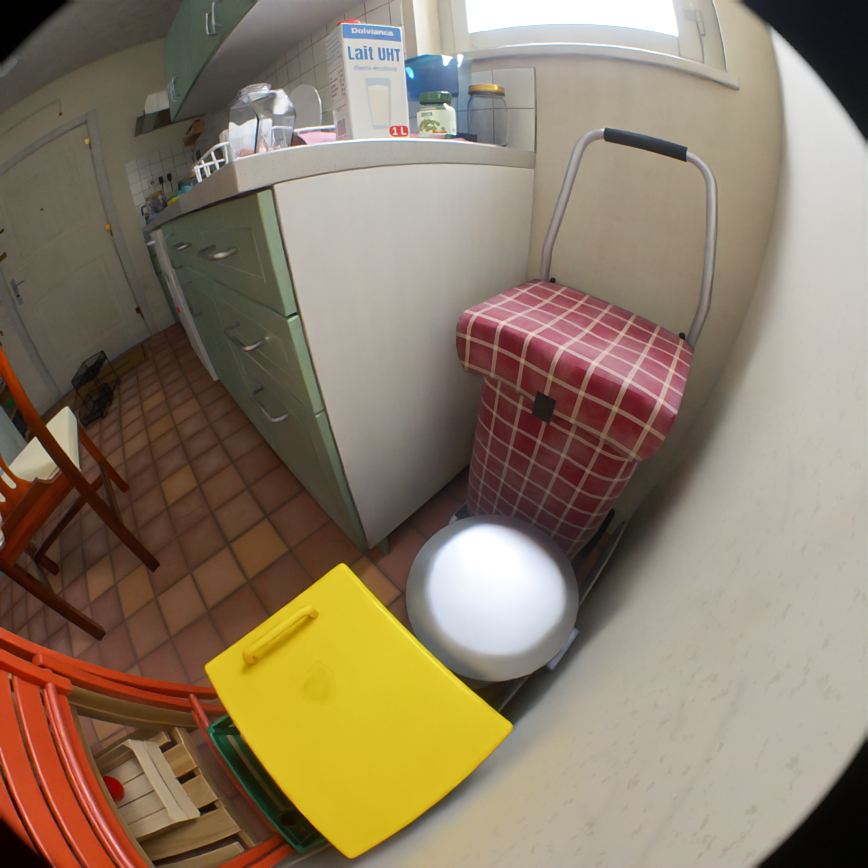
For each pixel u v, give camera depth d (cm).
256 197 26.2
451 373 66.8
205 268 57.8
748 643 8.0
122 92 85.8
